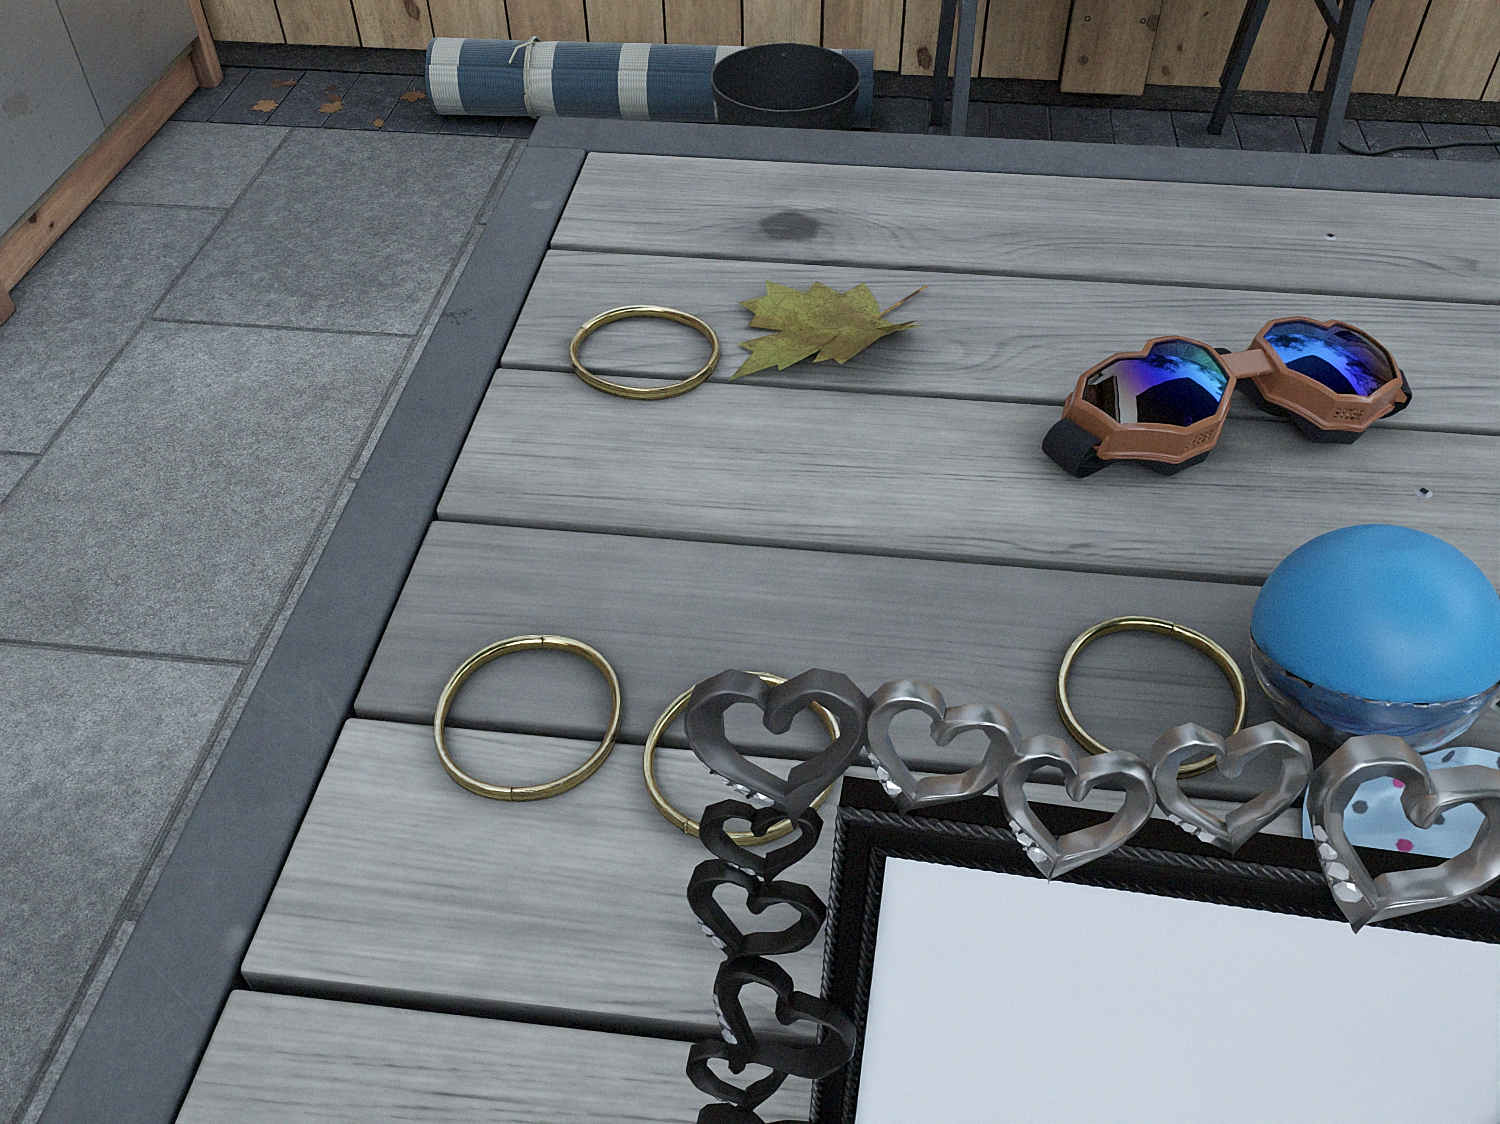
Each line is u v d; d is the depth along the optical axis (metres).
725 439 0.507
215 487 1.595
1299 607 0.370
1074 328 0.557
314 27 2.341
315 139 2.216
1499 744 0.401
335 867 0.375
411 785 0.395
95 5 1.985
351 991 0.353
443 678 0.424
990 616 0.441
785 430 0.510
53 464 1.629
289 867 0.375
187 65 2.308
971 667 0.425
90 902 1.197
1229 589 0.448
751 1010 0.343
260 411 1.699
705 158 0.662
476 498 0.485
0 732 1.335
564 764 0.399
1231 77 2.087
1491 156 2.130
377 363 1.769
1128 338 0.551
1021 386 0.529
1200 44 2.170
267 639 1.421
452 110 2.219
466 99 2.191
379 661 0.430
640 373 0.540
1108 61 2.191
